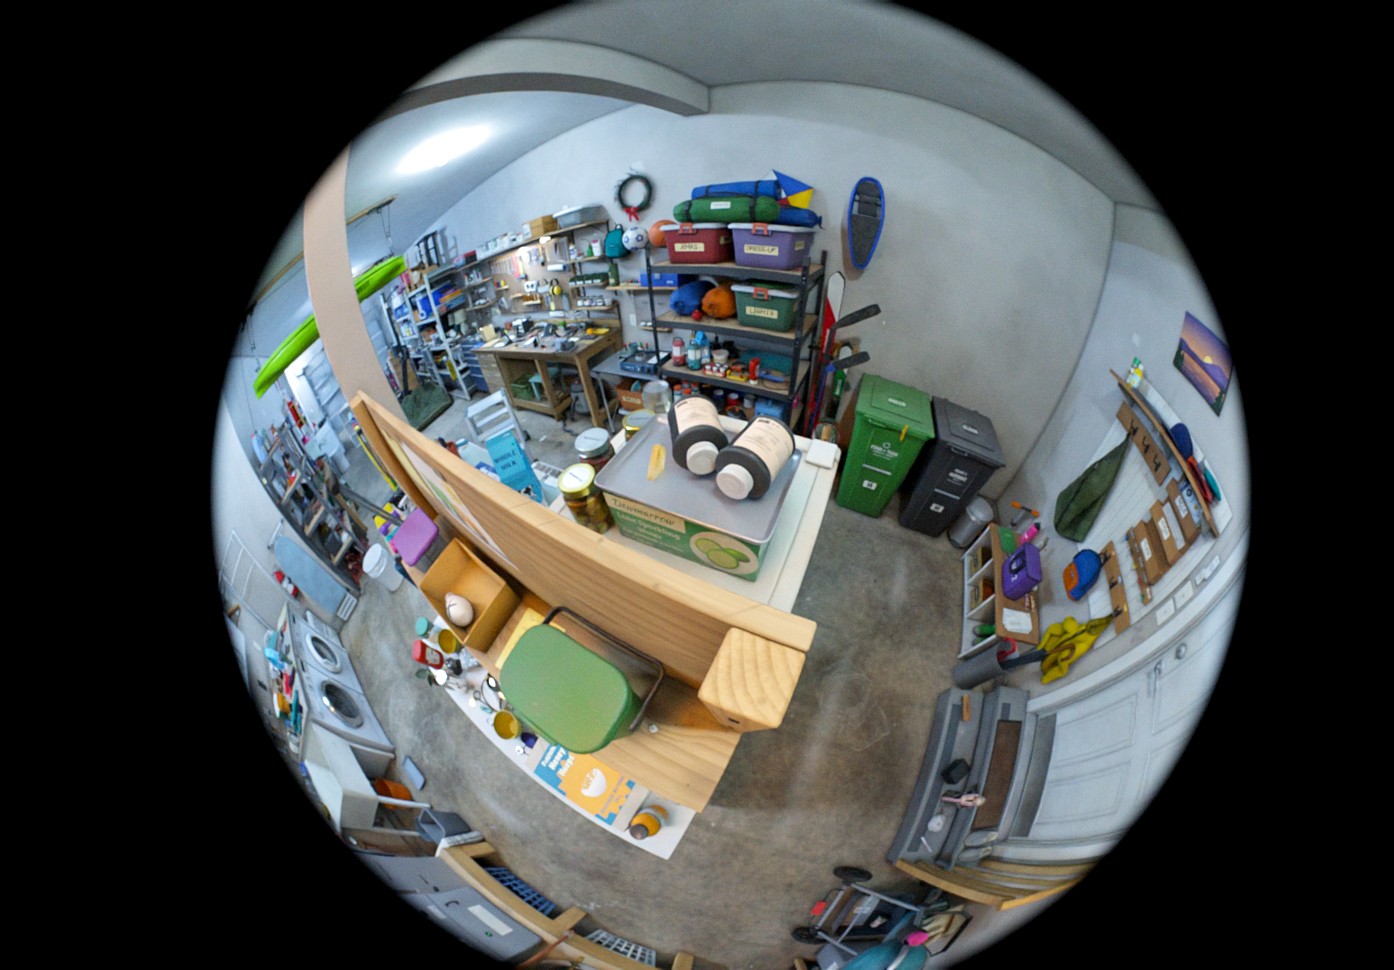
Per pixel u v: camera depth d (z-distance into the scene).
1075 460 1.287
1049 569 1.367
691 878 0.826
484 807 0.888
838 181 1.293
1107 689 0.541
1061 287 0.996
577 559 0.181
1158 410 0.476
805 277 1.401
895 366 2.082
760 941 0.450
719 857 0.935
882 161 1.065
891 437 1.841
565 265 2.368
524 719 0.265
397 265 1.138
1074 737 0.587
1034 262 1.018
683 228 1.427
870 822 1.019
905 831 0.886
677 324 1.900
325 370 2.906
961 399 1.987
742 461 0.446
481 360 3.026
